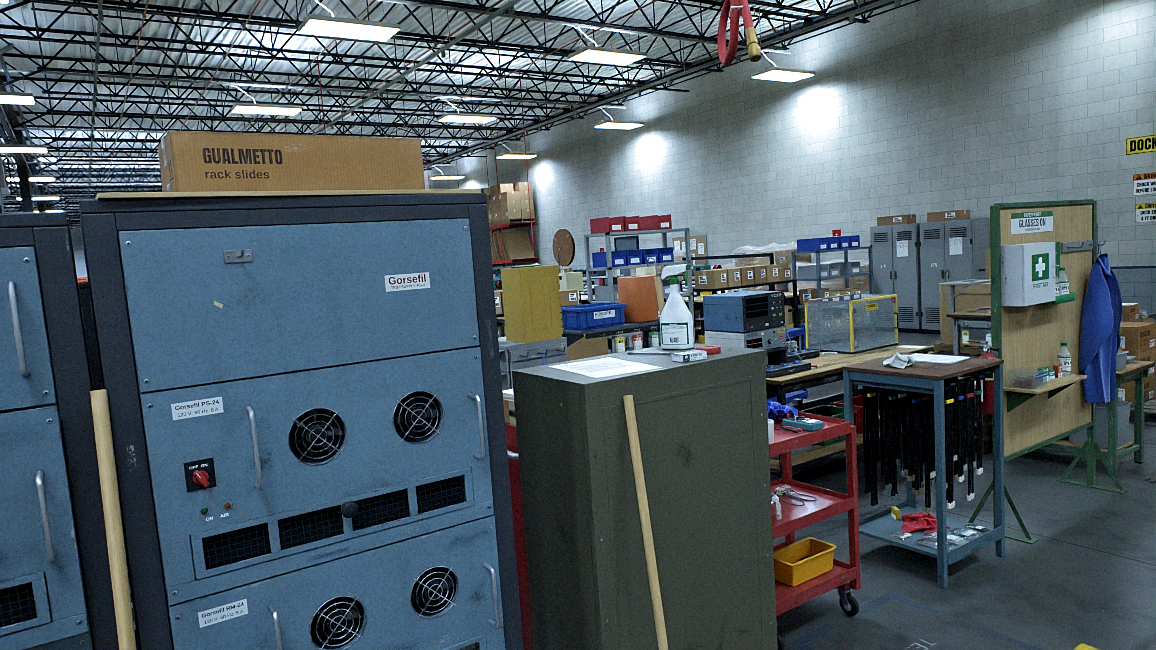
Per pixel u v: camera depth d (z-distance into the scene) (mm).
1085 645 3133
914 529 4060
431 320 1625
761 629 2275
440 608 1697
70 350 1270
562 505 2025
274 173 1651
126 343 1315
